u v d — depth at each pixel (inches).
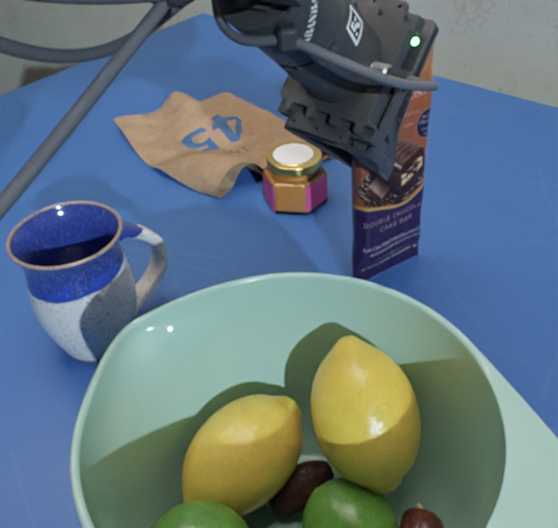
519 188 27.71
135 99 36.08
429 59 20.13
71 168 30.81
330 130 17.76
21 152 32.19
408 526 14.39
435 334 14.19
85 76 38.72
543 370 20.21
